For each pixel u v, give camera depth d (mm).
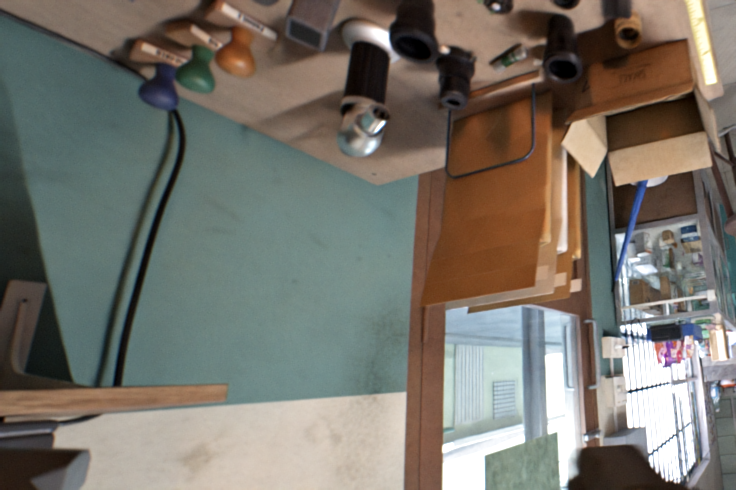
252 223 537
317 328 603
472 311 537
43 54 368
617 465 80
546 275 432
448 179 536
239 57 368
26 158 352
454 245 488
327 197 648
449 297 456
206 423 457
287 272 573
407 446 724
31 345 341
